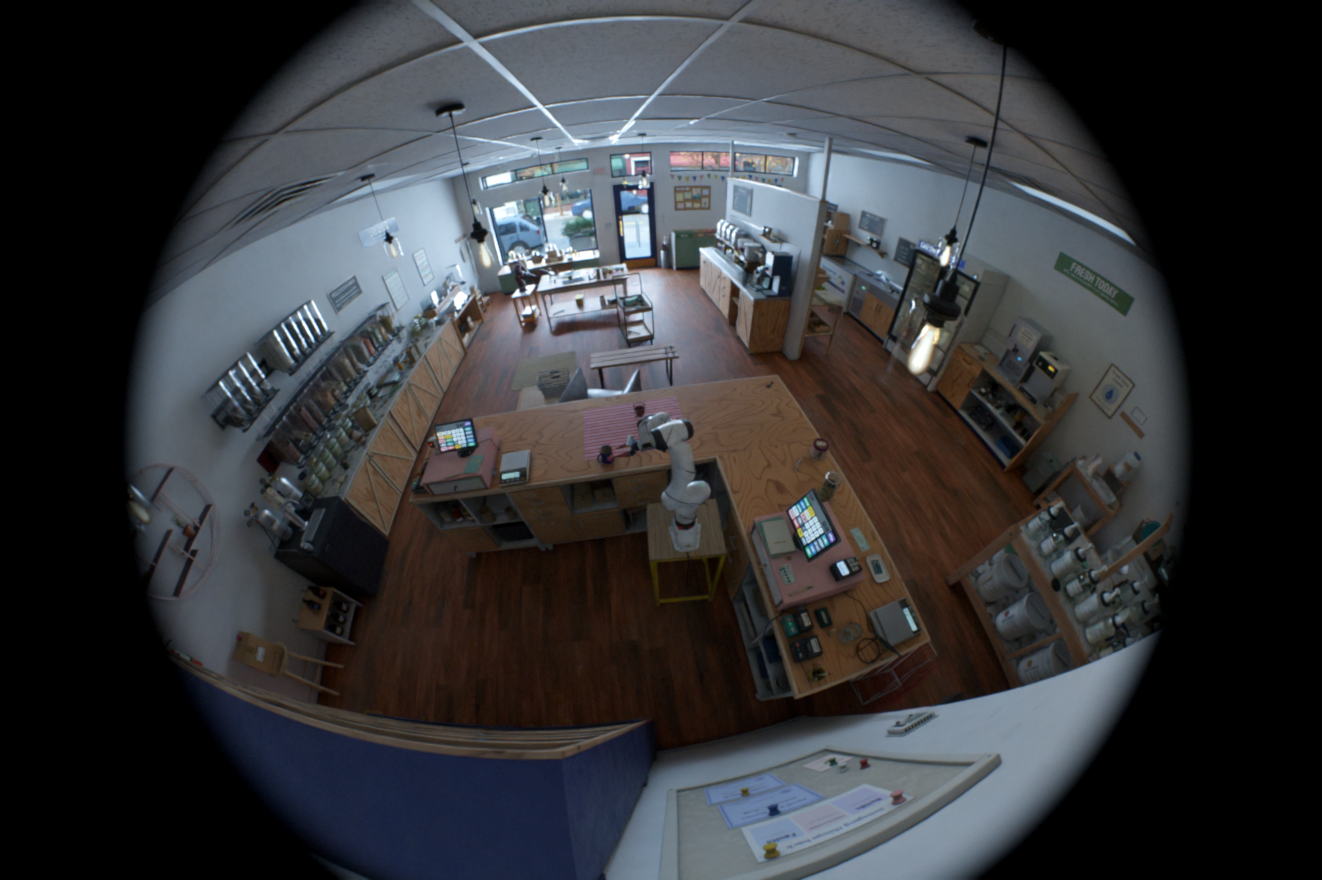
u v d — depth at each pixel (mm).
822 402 4066
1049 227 1989
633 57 688
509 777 304
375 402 3272
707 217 7212
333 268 2623
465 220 6197
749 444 2275
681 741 1780
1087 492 2150
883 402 4042
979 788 215
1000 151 873
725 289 5287
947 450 3392
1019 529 1645
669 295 6565
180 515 922
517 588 2587
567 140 3293
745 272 4437
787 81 883
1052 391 2436
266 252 1645
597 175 6140
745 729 1805
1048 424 2485
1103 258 1452
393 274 3844
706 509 1998
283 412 1904
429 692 1925
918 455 3370
